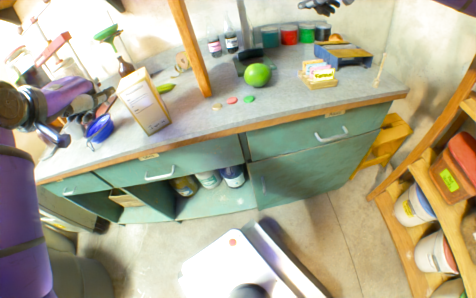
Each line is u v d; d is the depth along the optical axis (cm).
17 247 6.2
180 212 102.5
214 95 47.2
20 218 8.0
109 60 66.8
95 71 68.4
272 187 72.9
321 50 48.7
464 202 30.8
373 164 95.7
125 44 63.5
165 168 51.0
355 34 72.8
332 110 38.7
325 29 60.8
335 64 43.7
